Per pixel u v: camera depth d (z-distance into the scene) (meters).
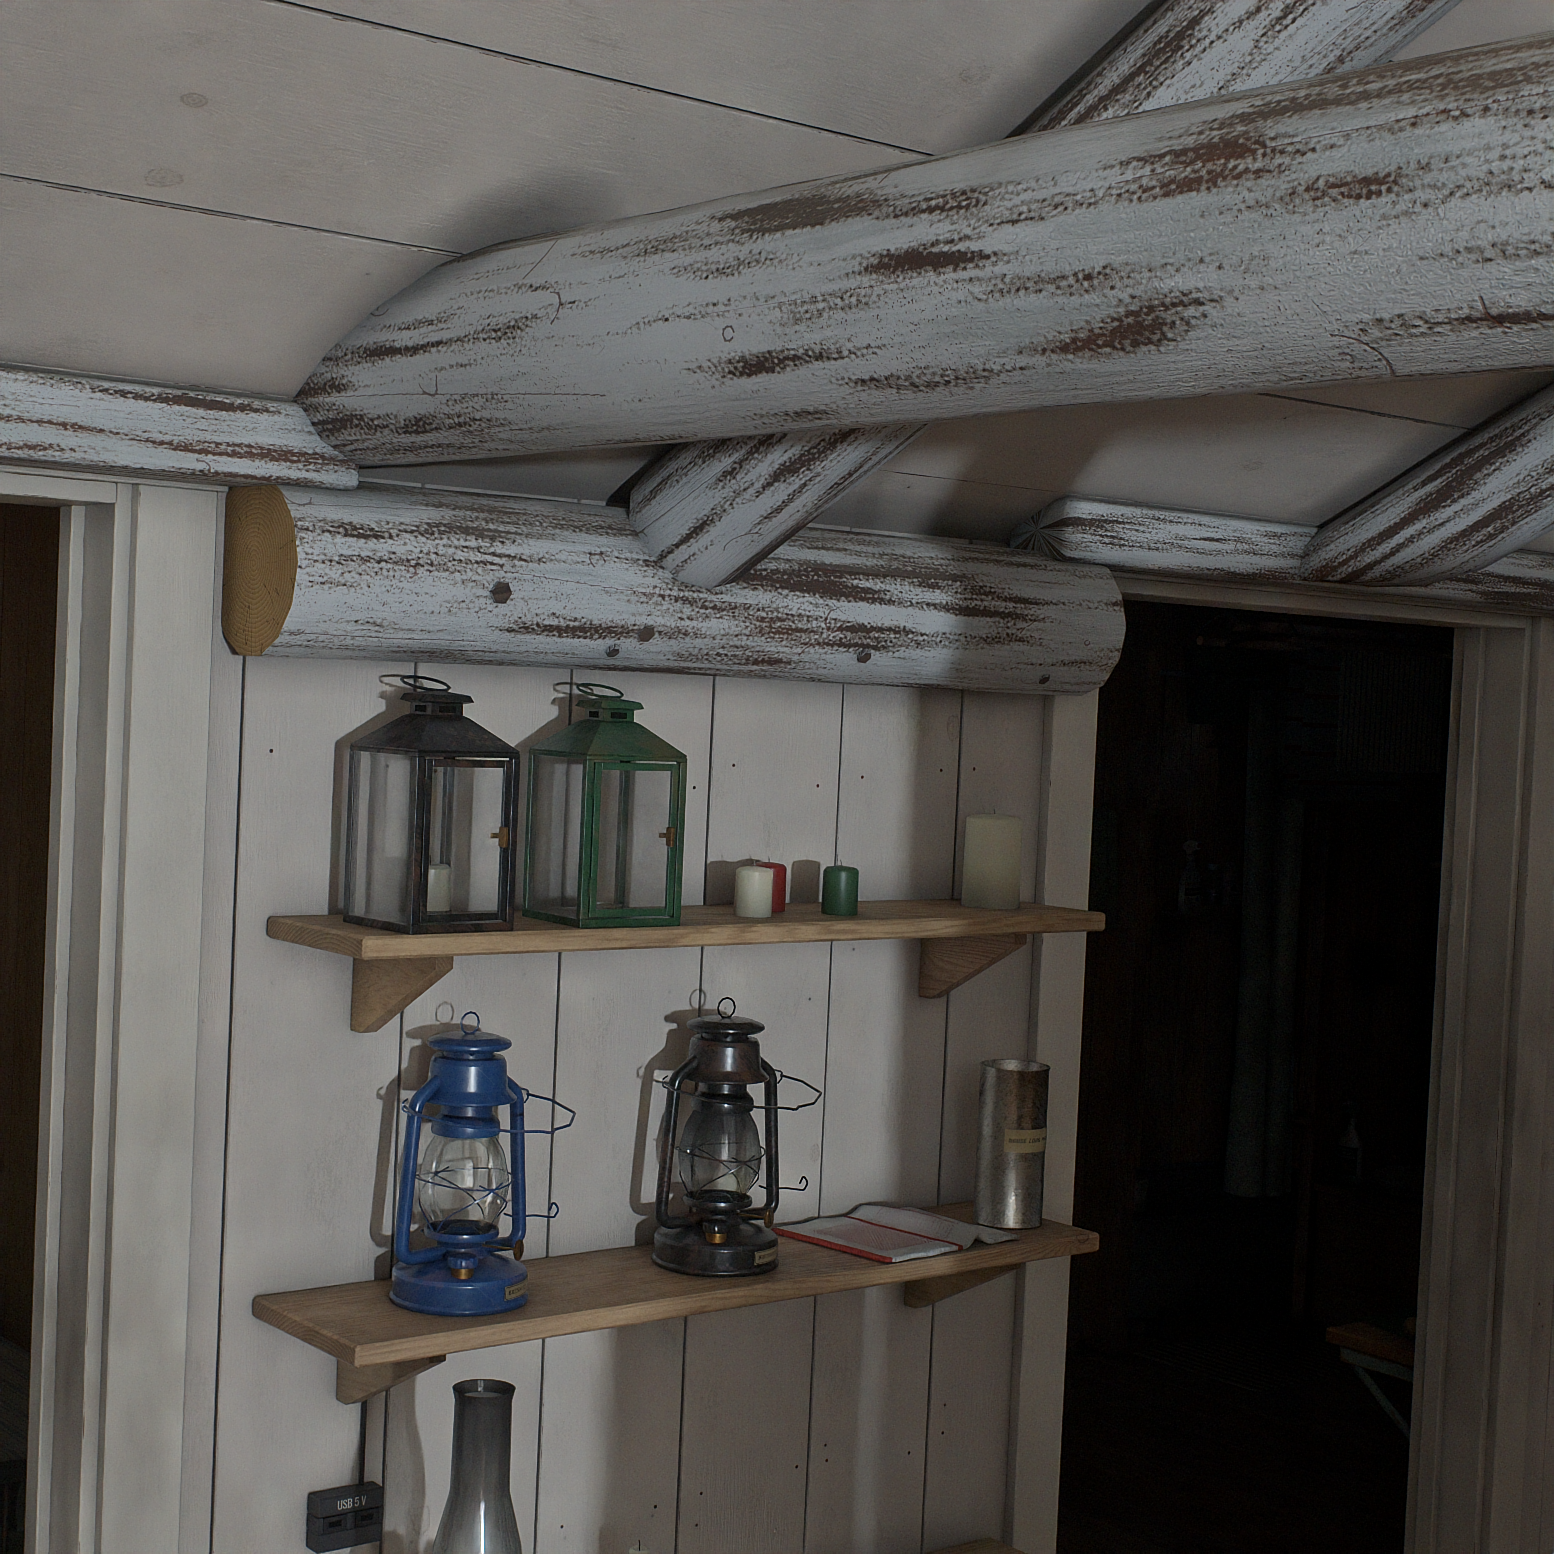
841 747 2.633
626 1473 2.502
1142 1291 7.064
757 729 2.556
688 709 2.497
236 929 2.193
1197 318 1.308
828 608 2.432
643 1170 2.494
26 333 1.895
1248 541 2.865
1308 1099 7.257
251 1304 2.222
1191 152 1.297
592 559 2.254
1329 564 2.888
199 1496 2.200
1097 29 1.871
